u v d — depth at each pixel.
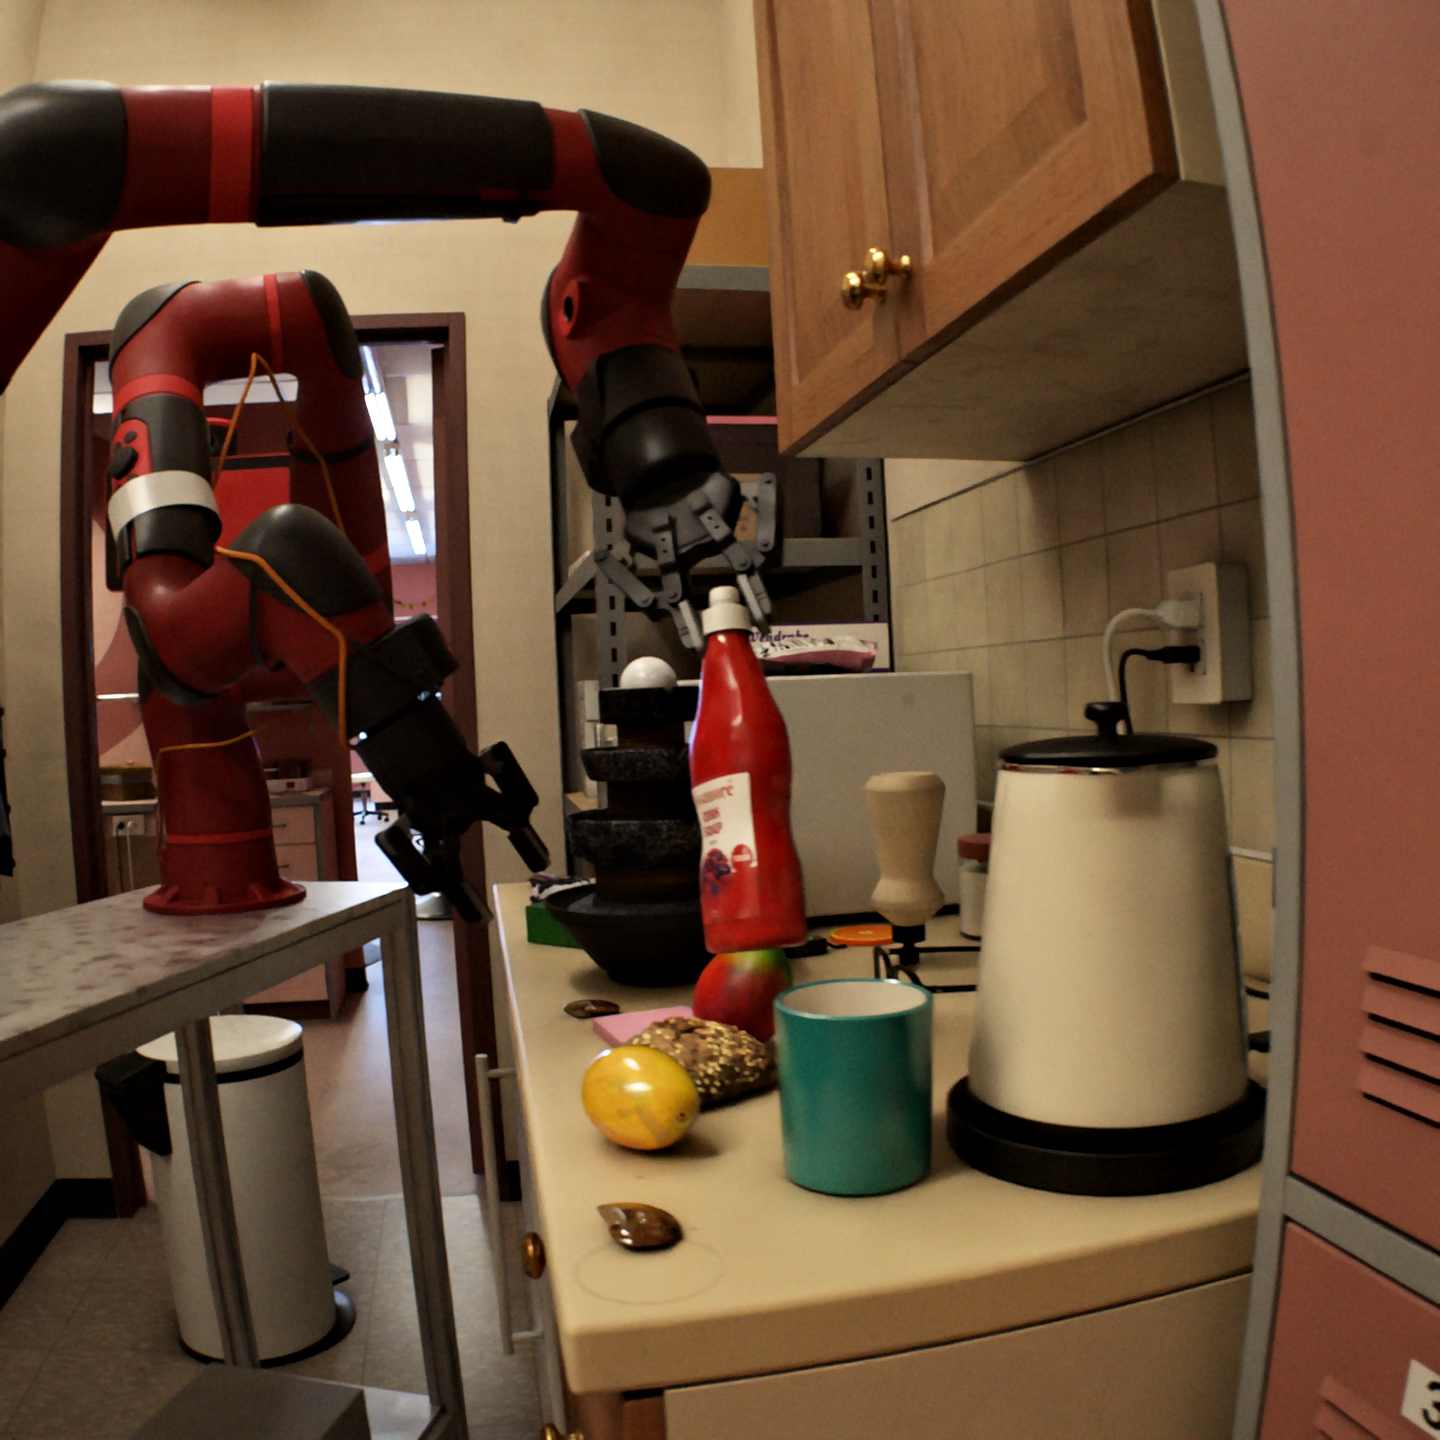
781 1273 0.499
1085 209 0.618
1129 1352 0.508
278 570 0.834
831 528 2.109
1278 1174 0.468
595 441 0.828
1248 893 0.946
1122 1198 0.547
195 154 0.618
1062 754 0.595
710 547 0.786
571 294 0.818
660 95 2.701
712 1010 0.814
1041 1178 0.565
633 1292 0.486
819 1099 0.578
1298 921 0.460
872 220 0.952
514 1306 2.172
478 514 2.653
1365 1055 0.416
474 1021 2.735
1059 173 0.641
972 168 0.759
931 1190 0.579
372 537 1.281
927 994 0.607
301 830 4.331
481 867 2.665
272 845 1.461
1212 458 0.980
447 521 2.695
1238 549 0.955
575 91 2.662
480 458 2.650
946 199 0.808
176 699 0.893
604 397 0.812
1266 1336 0.467
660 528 0.783
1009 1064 0.595
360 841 10.467
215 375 1.098
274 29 2.518
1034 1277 0.496
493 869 2.680
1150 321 0.798
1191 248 0.648
